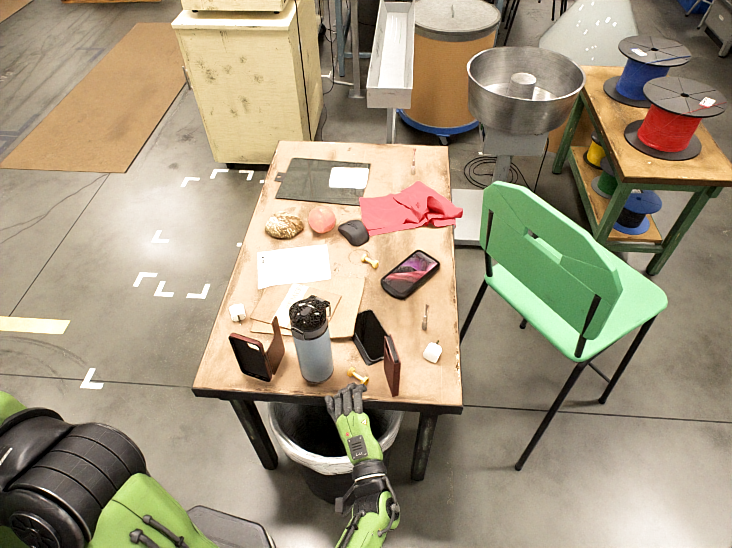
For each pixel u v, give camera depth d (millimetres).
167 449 1771
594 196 2389
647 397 1885
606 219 2058
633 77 2134
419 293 1330
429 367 1176
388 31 2191
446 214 1510
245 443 1783
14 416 498
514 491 1659
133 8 4635
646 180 1831
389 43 2107
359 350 1203
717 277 2290
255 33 2254
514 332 2096
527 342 2061
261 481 1692
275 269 1389
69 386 1947
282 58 2336
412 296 1323
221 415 1857
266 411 1866
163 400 1902
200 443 1785
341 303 1302
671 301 2198
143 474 523
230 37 2277
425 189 1618
